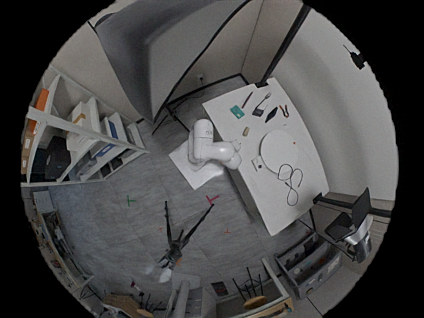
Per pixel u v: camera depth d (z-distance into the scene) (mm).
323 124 785
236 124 893
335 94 528
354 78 288
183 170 982
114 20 57
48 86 244
